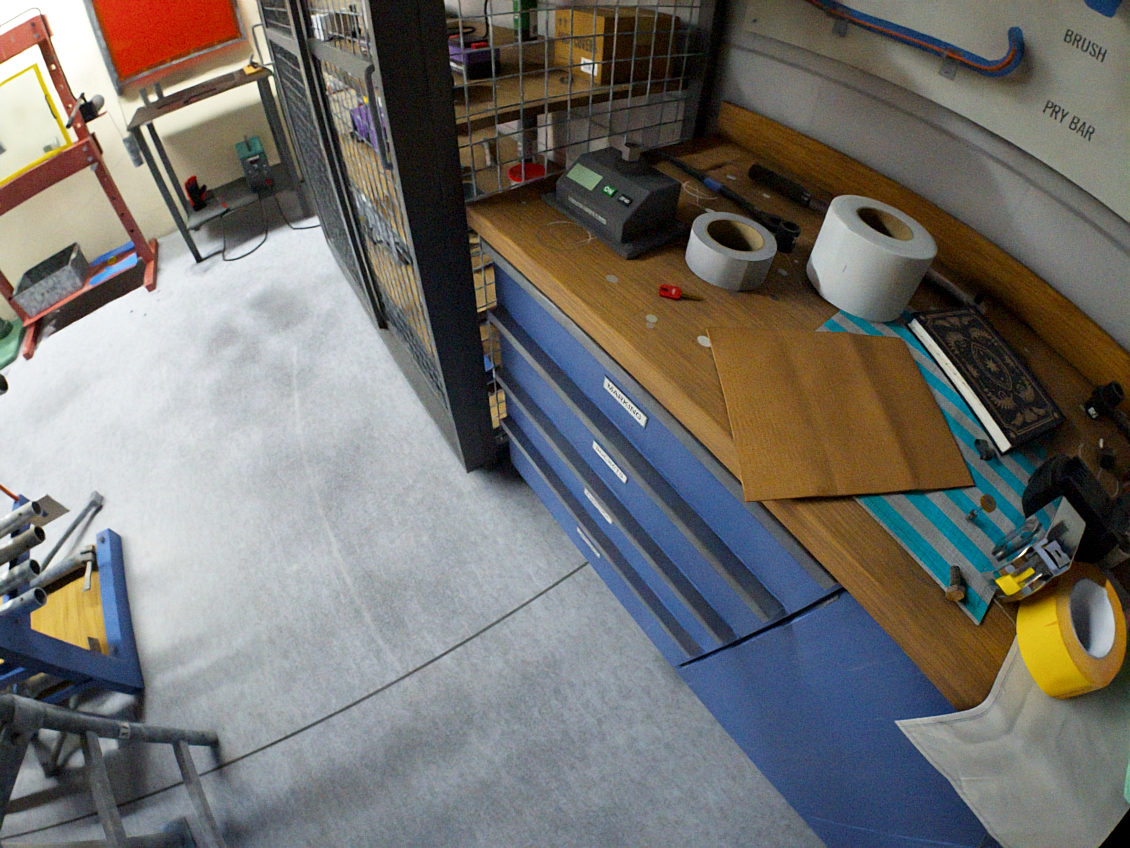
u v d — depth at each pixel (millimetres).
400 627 1112
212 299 2026
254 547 1241
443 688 1011
